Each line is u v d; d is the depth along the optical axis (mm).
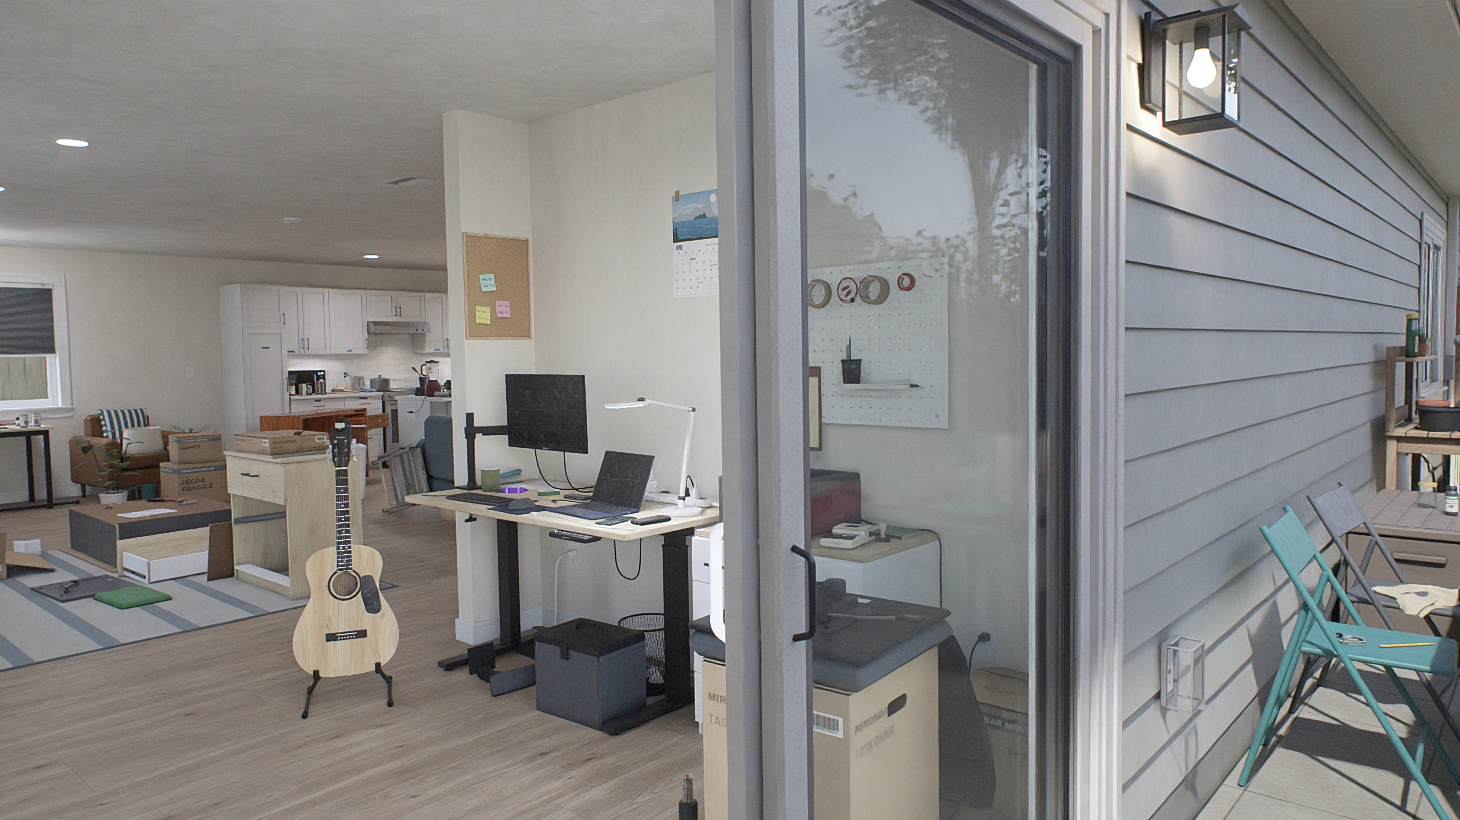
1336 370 4175
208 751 3220
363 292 11254
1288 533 2899
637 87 3931
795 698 1242
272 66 3564
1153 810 2369
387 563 6091
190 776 3029
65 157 5093
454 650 4275
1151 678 2341
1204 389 2649
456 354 4332
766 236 1225
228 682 3903
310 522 5247
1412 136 5419
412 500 3984
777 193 1188
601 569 4332
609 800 2819
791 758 1239
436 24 3142
